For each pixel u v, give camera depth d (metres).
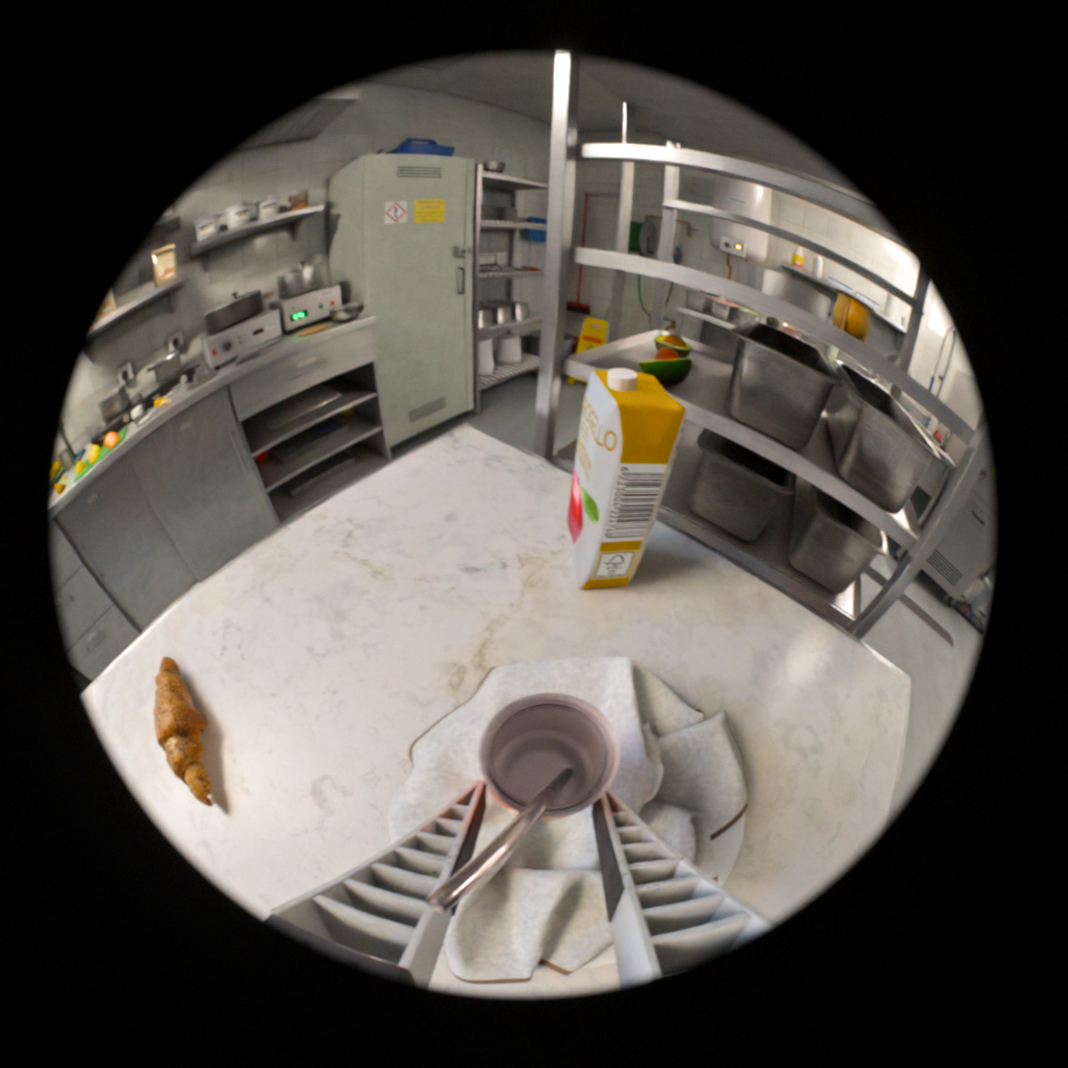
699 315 1.934
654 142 1.586
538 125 1.657
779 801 0.184
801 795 0.182
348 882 0.054
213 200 0.683
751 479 0.444
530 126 1.629
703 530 0.502
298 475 1.751
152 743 0.163
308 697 0.255
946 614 1.187
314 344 1.199
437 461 0.507
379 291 1.484
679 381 0.484
